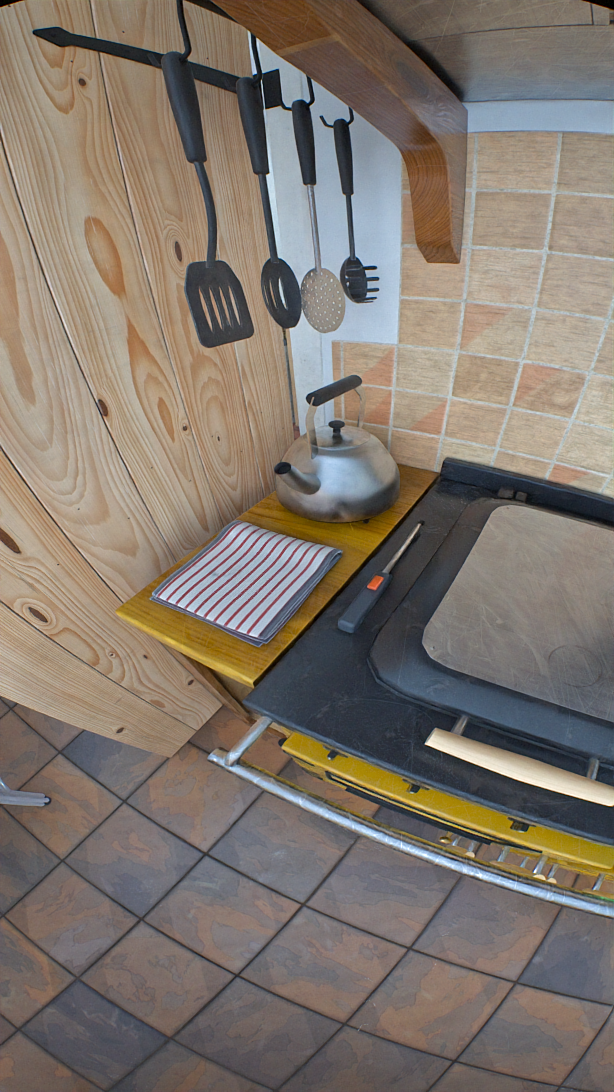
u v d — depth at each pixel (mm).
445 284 467
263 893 753
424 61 147
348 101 172
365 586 503
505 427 615
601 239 314
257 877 791
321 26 78
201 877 789
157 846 861
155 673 831
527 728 324
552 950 533
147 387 498
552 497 640
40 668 552
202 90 235
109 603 631
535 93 178
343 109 281
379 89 150
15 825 876
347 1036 398
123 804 964
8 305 295
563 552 492
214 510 758
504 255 393
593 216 294
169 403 544
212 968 568
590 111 181
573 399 515
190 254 417
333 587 536
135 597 539
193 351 526
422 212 349
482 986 482
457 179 304
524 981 473
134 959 575
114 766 1065
